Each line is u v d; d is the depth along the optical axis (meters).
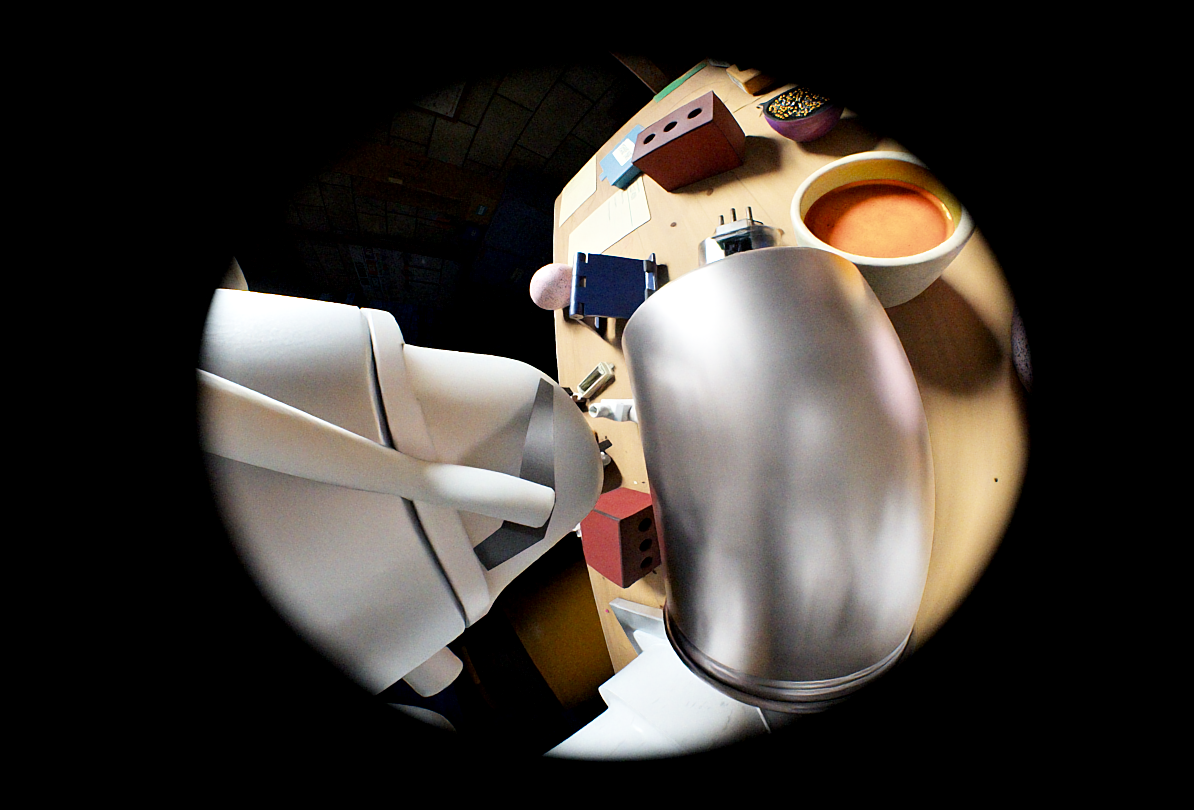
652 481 0.064
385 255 0.974
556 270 0.199
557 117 0.459
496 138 0.511
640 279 0.163
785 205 0.084
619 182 0.175
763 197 0.092
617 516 0.137
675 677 0.087
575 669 0.548
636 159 0.107
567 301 0.230
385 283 1.244
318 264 0.806
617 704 0.075
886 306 0.054
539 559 2.016
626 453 0.197
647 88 0.274
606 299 0.158
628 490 0.187
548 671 0.513
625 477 0.199
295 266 0.679
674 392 0.050
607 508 0.152
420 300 1.625
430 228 0.966
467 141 0.484
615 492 0.185
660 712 0.058
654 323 0.054
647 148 0.097
